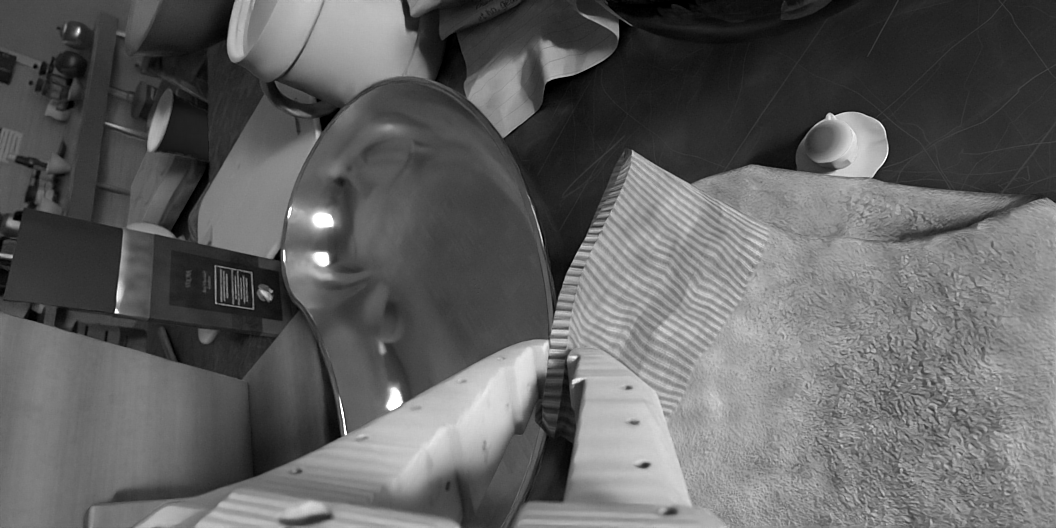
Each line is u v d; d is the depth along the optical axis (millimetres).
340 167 336
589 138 240
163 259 360
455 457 85
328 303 305
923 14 160
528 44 271
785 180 162
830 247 137
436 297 291
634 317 129
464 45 316
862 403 128
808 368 135
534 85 268
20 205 2852
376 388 262
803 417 134
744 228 141
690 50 213
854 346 131
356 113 309
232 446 359
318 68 307
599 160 234
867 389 128
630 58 233
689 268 135
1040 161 136
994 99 145
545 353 110
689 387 135
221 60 696
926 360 122
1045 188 134
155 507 251
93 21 3367
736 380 137
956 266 123
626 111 229
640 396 87
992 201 135
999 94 144
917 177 153
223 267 387
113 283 331
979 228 124
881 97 164
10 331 278
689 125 207
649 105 222
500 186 271
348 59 309
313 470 74
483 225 276
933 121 153
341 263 338
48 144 3155
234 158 518
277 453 348
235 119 604
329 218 344
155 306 339
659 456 72
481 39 309
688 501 65
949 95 152
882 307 129
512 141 275
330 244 342
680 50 217
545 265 178
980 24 150
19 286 297
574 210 238
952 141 149
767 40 192
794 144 178
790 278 139
